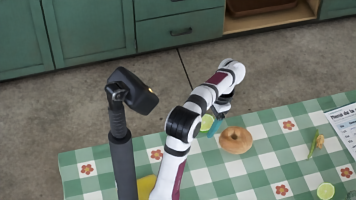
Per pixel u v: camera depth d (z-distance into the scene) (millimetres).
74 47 3017
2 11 2711
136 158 1932
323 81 3168
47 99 3090
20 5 2715
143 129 2955
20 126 2968
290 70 3224
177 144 1276
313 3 3336
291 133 1996
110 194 1839
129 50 3133
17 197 2683
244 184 1862
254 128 2012
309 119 2037
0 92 3125
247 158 1929
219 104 1563
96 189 1851
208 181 1871
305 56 3297
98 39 3021
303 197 1825
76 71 3226
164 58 3288
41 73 3203
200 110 1301
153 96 1163
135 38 3114
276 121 2032
